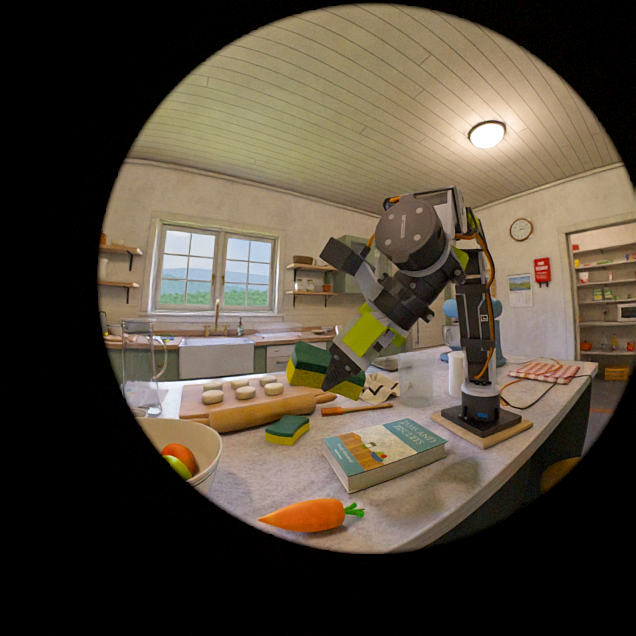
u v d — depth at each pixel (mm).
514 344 2985
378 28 1095
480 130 1850
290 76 1400
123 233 1932
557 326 2590
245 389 682
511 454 416
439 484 352
